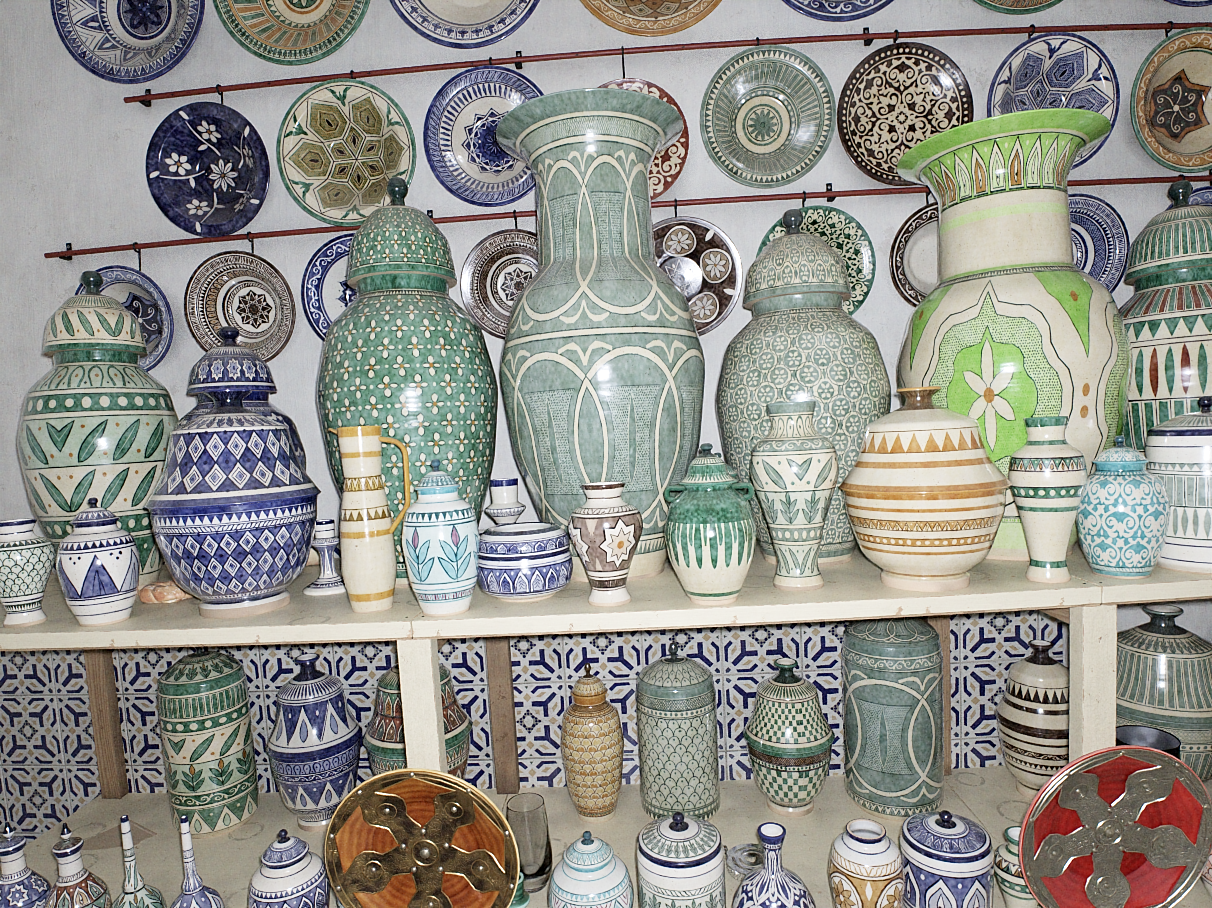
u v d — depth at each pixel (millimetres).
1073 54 1312
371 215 1158
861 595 942
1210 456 904
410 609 1007
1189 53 1312
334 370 1097
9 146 1492
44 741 1558
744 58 1327
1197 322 1067
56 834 1383
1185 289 1103
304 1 1427
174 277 1495
